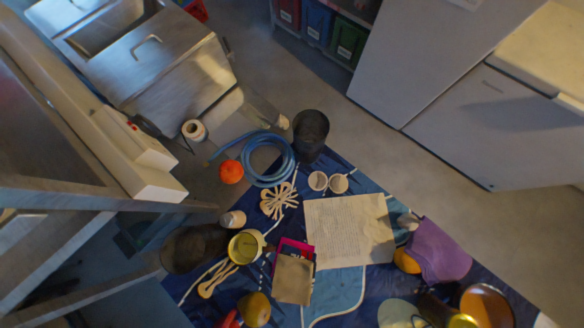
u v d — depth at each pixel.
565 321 1.235
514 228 1.407
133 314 1.302
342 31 1.501
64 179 0.271
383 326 0.505
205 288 0.541
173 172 0.646
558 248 1.361
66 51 0.536
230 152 0.644
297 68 1.884
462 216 1.440
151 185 0.299
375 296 0.526
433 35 0.931
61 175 0.273
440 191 1.499
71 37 0.561
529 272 1.322
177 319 1.287
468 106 1.091
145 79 0.496
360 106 1.741
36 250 0.243
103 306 1.320
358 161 1.587
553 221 1.415
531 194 1.476
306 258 0.544
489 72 0.908
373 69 1.316
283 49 1.960
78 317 1.196
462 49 0.895
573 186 1.487
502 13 0.728
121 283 0.436
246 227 0.587
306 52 1.941
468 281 0.531
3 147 0.288
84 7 0.582
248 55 1.947
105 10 0.582
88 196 0.227
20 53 0.376
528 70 0.812
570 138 0.888
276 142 0.670
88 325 1.200
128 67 0.509
